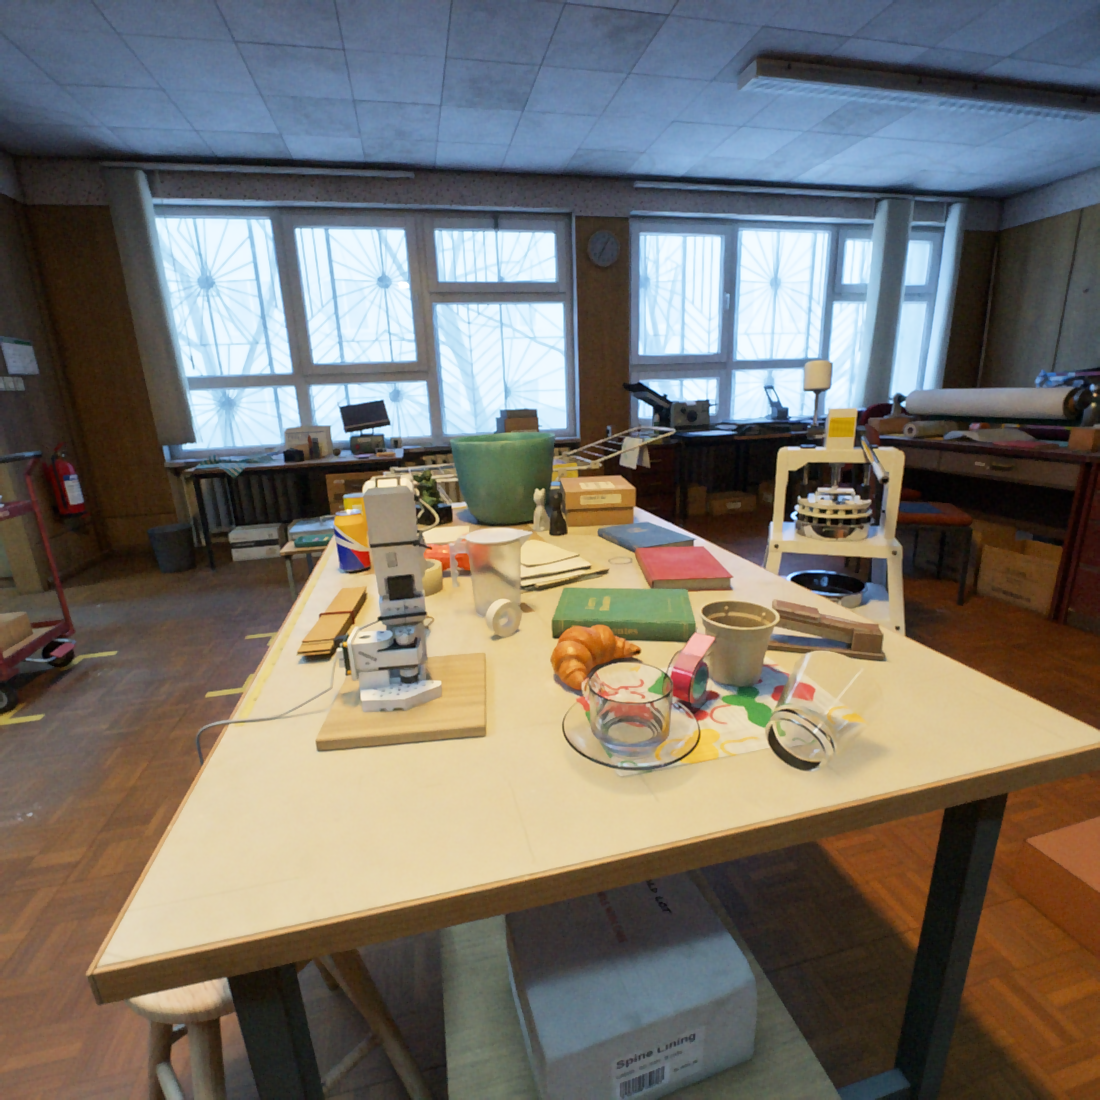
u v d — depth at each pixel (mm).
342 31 2624
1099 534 2380
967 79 3247
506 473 1489
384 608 661
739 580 1060
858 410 4778
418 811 499
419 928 414
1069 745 549
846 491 2056
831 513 2042
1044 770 535
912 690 660
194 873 440
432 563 1093
